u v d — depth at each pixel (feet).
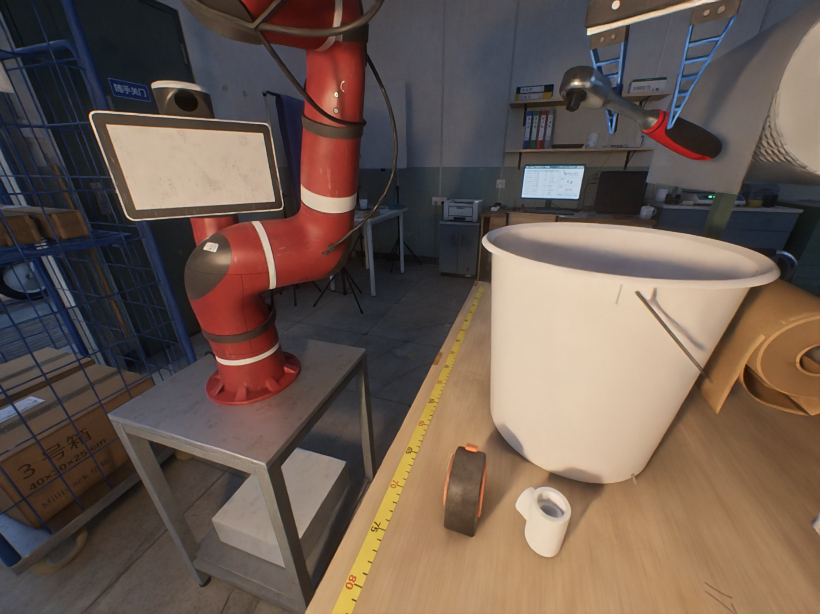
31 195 4.787
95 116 1.530
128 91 5.786
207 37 6.968
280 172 9.476
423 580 0.918
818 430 1.440
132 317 6.315
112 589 2.999
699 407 1.578
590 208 9.752
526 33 9.270
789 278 3.959
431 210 12.215
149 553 3.279
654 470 1.251
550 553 0.961
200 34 6.821
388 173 12.203
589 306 0.892
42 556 2.824
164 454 3.748
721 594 0.888
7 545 2.614
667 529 1.047
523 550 0.990
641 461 1.170
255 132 1.945
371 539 1.019
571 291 0.904
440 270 11.436
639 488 1.181
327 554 2.839
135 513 3.658
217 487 3.955
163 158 1.727
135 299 6.325
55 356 4.151
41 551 2.813
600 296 0.865
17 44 4.520
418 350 6.911
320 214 1.935
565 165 9.504
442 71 10.295
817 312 1.100
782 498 1.144
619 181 8.885
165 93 1.646
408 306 9.098
